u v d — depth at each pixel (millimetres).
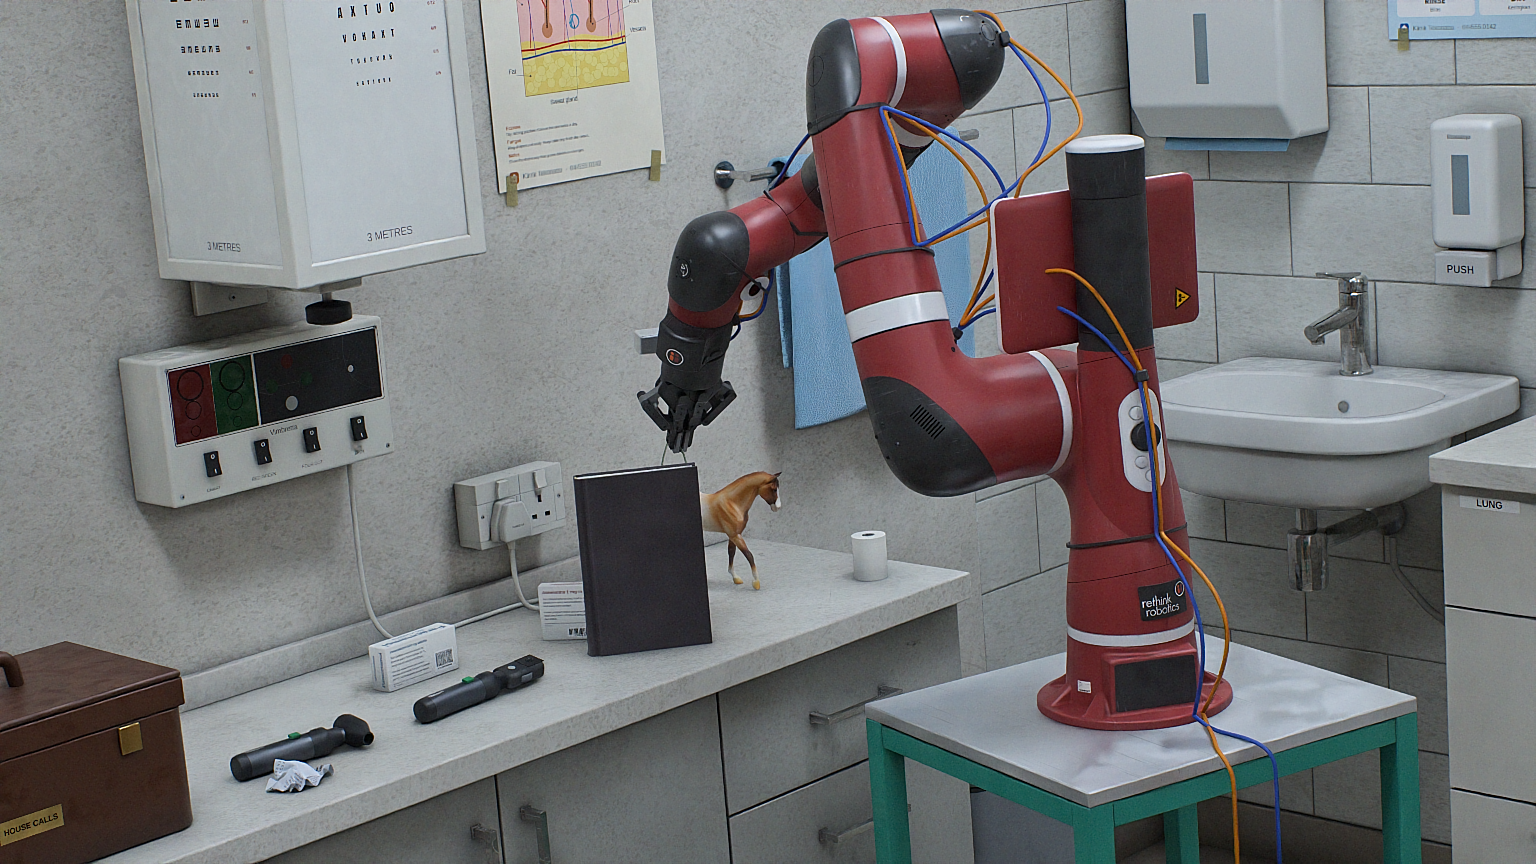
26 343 3041
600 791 3158
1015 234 2803
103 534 3133
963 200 4050
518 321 3553
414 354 3435
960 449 2812
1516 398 4022
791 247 3259
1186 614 2885
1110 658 2859
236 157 2928
